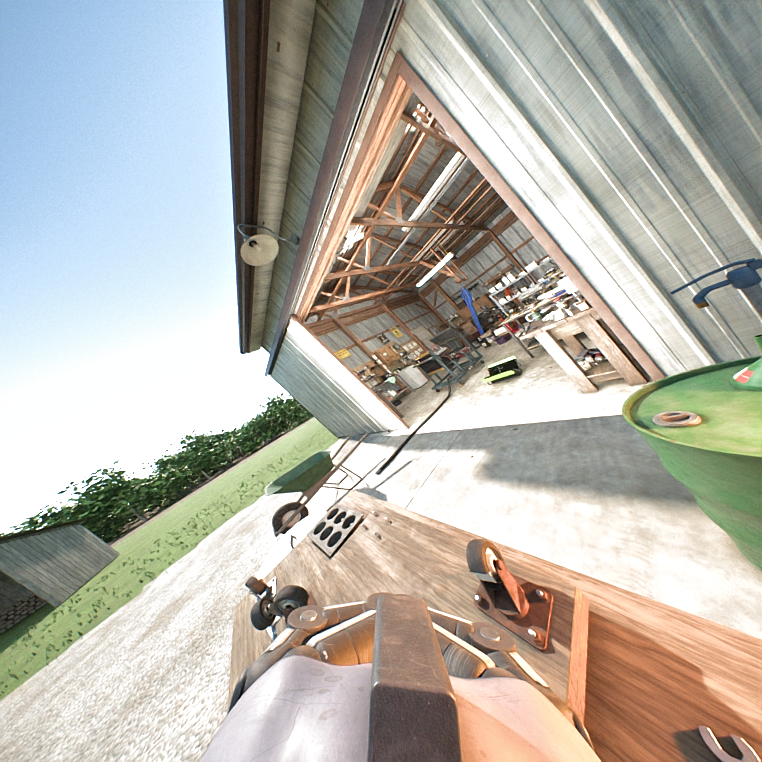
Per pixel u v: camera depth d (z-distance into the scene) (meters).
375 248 5.925
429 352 4.110
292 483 2.276
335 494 2.719
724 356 1.168
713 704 0.220
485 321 6.482
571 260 1.256
